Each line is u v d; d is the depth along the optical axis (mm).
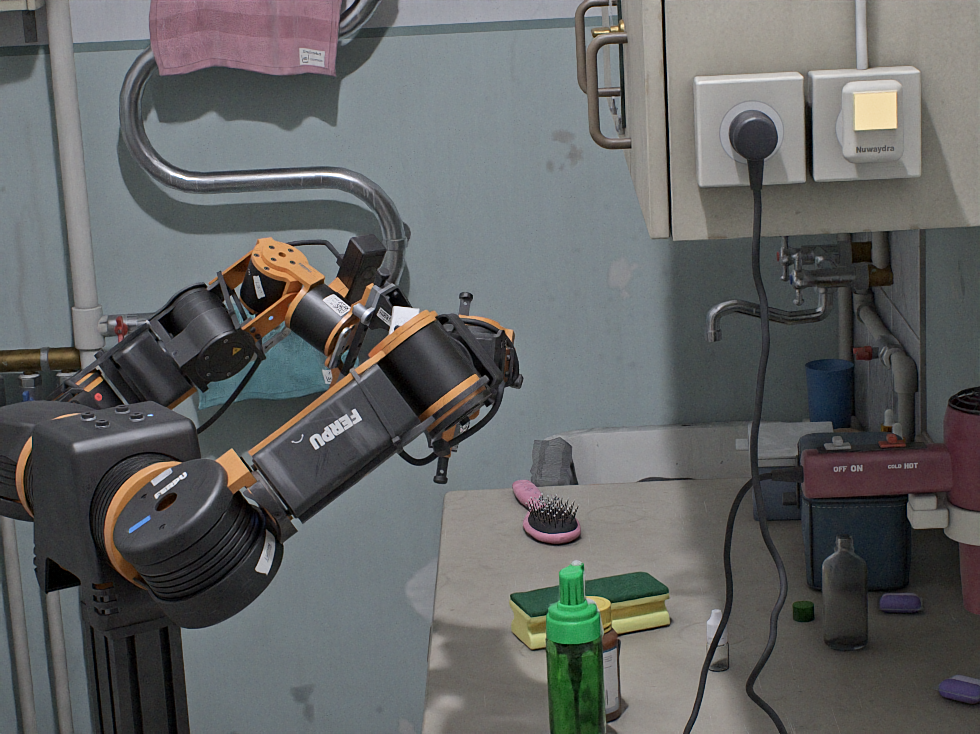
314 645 3482
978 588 1995
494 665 2256
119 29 3255
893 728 2058
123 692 1873
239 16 3148
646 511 2707
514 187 3307
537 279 3340
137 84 3184
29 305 3354
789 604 2379
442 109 3280
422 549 3443
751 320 3354
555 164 3299
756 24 1788
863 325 3245
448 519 2717
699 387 3379
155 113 3284
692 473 3340
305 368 3275
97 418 1862
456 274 3339
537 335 3361
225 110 3282
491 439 3400
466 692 2192
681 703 2139
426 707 2169
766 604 2383
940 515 1985
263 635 3478
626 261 3333
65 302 3353
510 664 2257
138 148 3205
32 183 3310
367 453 1727
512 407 3388
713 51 1794
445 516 2734
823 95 1768
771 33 1790
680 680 2194
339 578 3455
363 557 3447
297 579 3456
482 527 2681
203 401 3296
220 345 2186
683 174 1818
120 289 3347
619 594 2311
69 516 1822
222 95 3277
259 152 3297
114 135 3292
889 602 2335
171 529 1686
